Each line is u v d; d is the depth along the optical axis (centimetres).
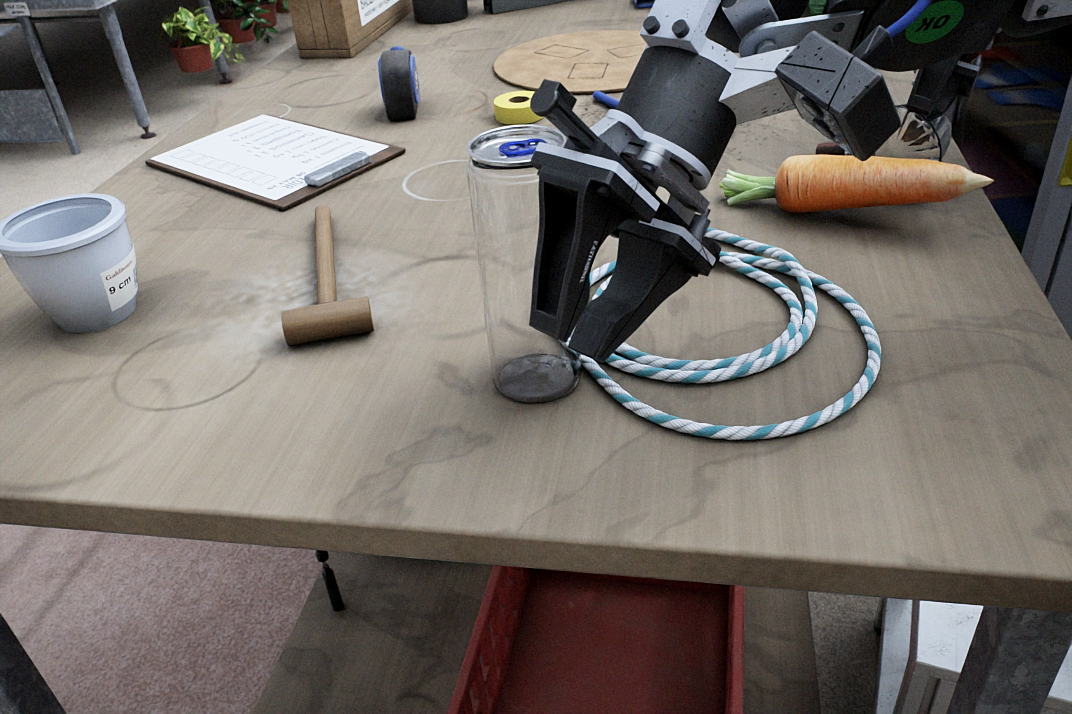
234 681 138.0
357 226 75.8
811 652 112.2
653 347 57.5
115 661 142.8
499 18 132.3
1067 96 142.1
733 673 91.3
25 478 51.0
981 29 41.3
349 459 50.3
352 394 55.5
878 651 134.4
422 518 46.0
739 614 97.3
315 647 118.2
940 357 54.5
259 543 48.4
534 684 109.7
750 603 119.2
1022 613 45.9
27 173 329.5
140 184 87.3
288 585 153.5
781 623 116.1
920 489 45.2
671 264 43.4
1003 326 56.7
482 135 47.9
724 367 54.4
